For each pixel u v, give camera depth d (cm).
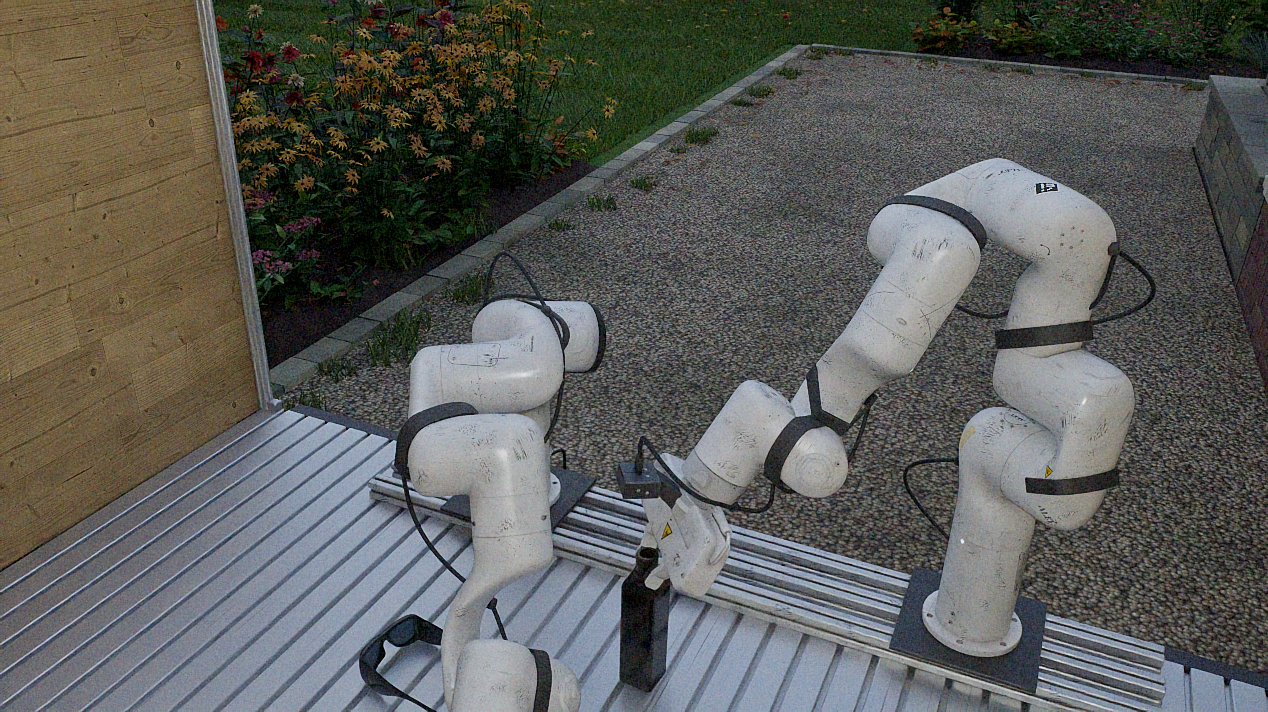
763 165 591.7
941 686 128.9
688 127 664.4
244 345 180.4
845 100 750.3
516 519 104.8
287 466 170.3
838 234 488.7
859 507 286.2
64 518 153.0
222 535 153.1
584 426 322.3
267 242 365.8
